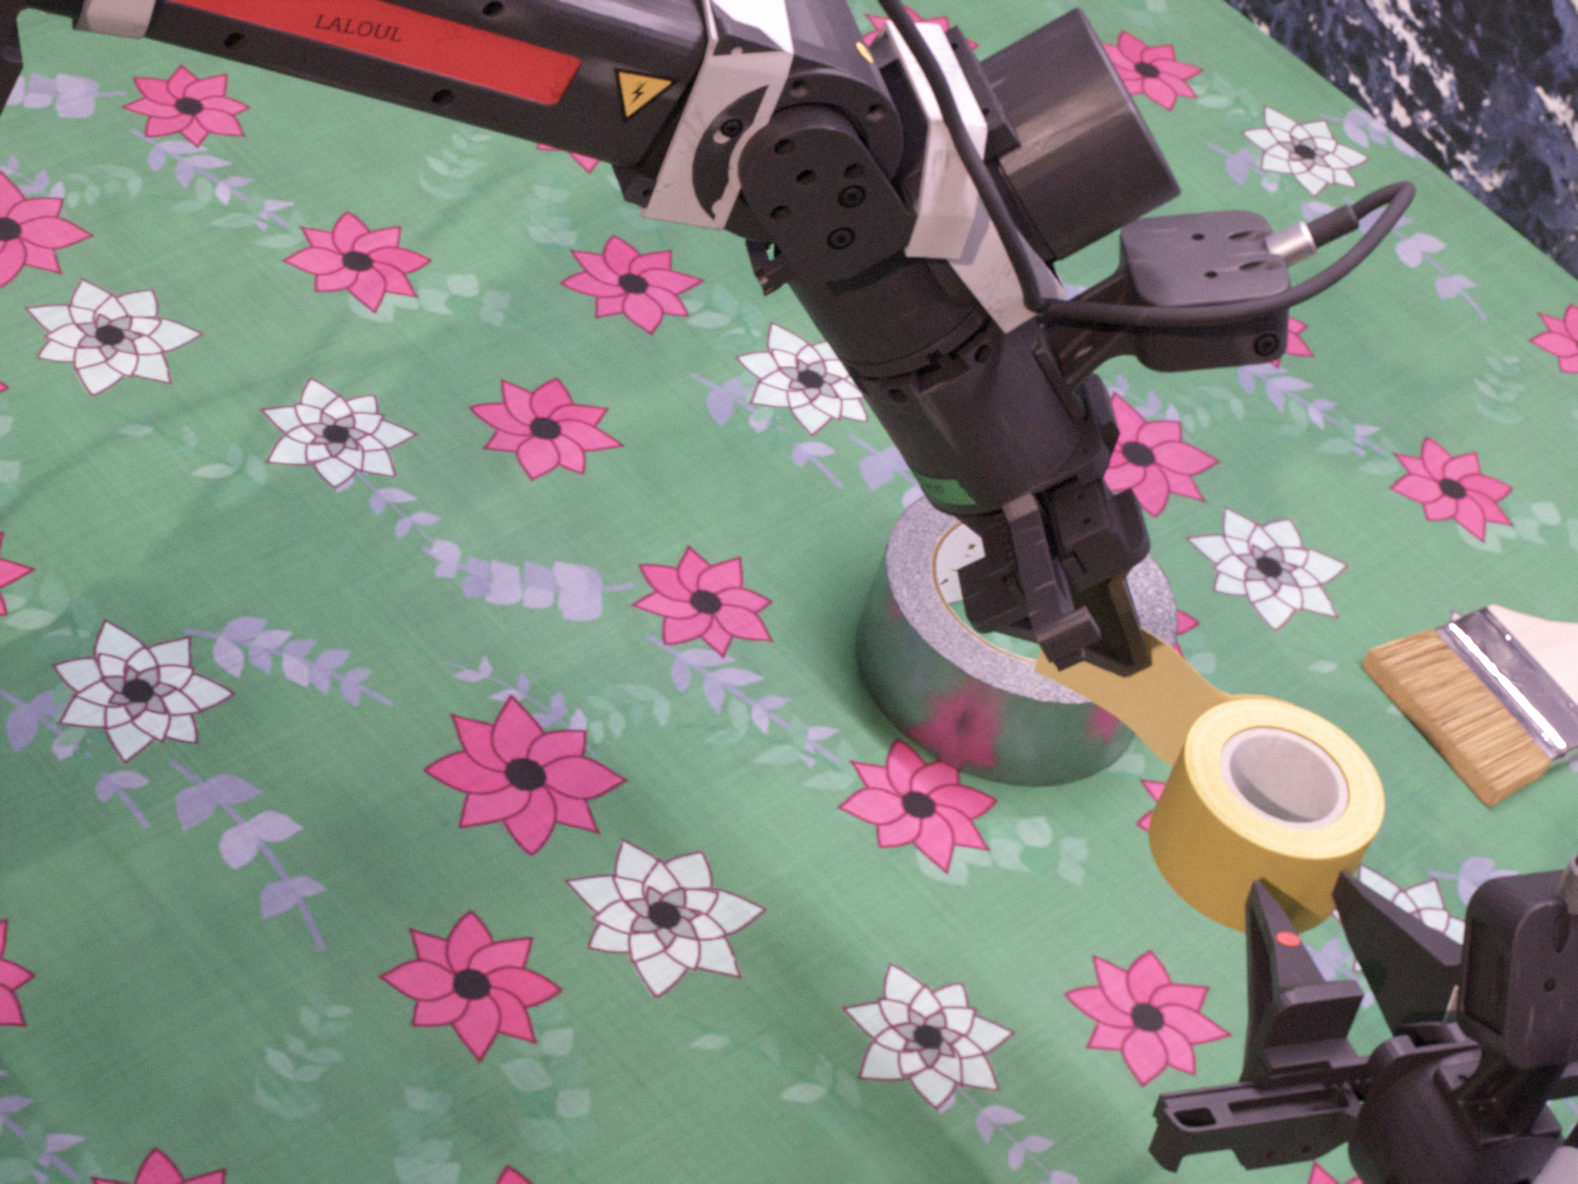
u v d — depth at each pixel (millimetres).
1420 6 1503
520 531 1274
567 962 1133
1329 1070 896
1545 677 1282
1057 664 936
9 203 1368
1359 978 1174
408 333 1344
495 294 1368
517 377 1335
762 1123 1097
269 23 820
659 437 1321
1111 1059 1134
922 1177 1089
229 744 1180
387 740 1192
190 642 1212
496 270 1379
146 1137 1061
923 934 1162
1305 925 1003
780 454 1324
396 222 1392
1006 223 879
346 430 1300
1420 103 1527
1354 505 1354
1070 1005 1148
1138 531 963
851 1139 1097
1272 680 1274
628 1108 1094
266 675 1205
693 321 1374
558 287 1377
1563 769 1263
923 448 963
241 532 1254
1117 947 1170
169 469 1272
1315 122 1544
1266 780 1027
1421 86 1522
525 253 1389
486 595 1248
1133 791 1223
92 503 1254
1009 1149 1102
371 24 825
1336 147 1532
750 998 1132
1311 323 1434
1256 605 1303
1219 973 1167
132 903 1126
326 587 1240
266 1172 1058
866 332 932
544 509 1284
